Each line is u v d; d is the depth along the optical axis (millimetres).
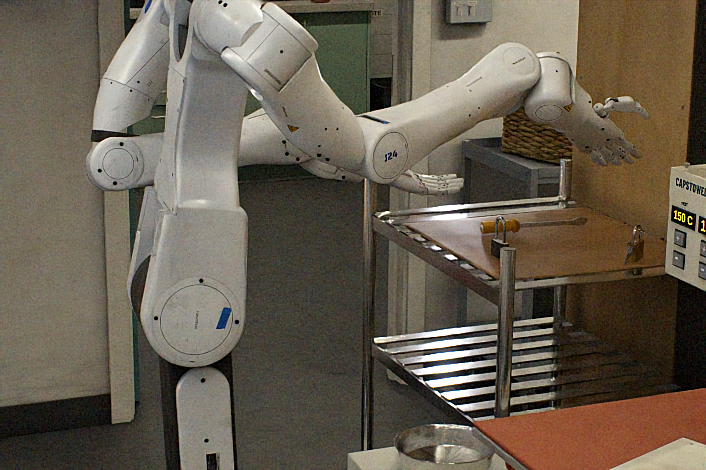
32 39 4308
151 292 2280
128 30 4535
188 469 2400
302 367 5174
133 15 7344
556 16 4915
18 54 4303
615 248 2666
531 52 2425
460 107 2339
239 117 2290
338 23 7790
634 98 2860
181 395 2366
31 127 4367
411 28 4736
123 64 2460
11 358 4507
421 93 4786
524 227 2762
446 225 2810
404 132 2261
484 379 2751
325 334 5517
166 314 2292
